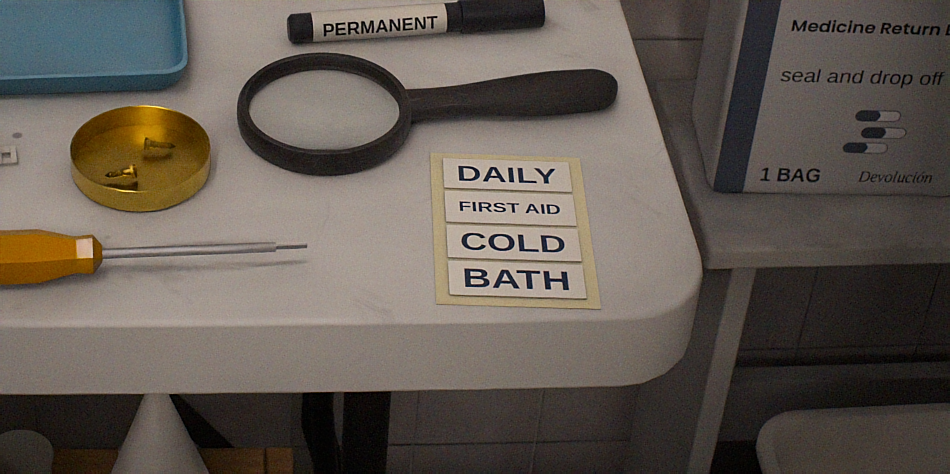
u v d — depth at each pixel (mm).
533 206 869
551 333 815
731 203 1252
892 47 1191
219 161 893
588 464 1688
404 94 917
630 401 1643
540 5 982
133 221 856
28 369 814
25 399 1609
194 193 870
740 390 1508
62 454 1186
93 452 1188
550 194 876
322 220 860
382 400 981
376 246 846
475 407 1638
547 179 885
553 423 1654
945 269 1570
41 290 816
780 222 1236
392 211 866
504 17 979
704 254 1223
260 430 1643
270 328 806
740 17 1185
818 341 1611
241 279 825
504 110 918
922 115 1222
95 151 894
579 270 833
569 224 859
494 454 1674
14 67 946
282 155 883
